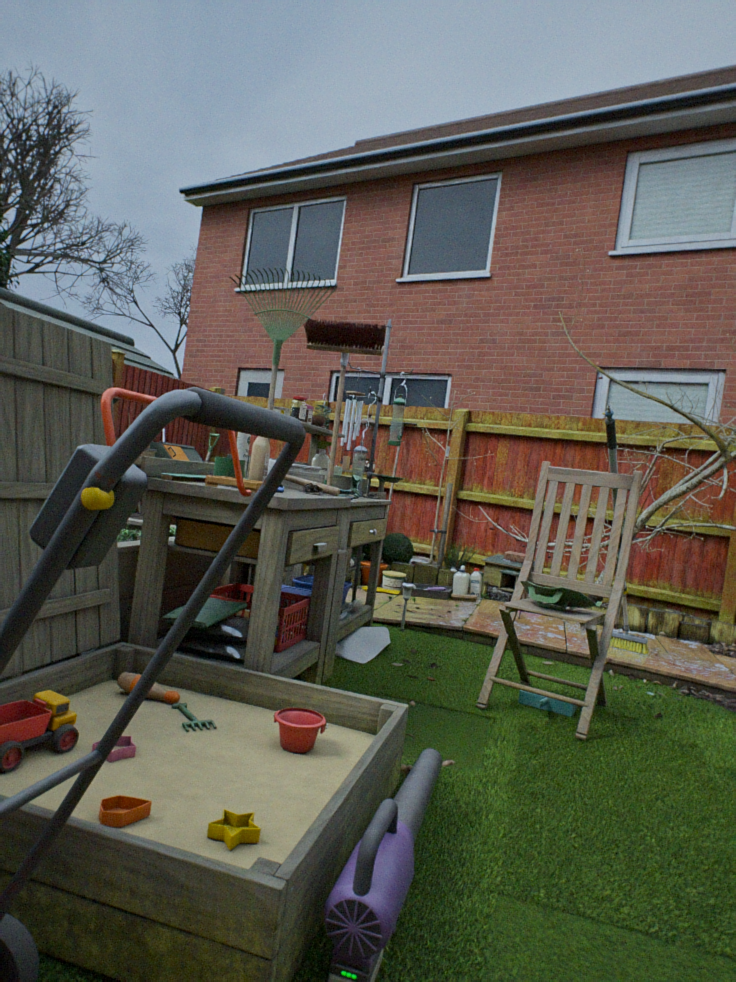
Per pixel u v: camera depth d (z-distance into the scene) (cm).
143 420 54.5
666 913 158.9
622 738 272.6
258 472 271.8
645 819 203.9
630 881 168.4
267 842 138.6
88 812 140.6
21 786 147.3
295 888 115.3
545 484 321.4
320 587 278.8
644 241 690.4
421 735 248.8
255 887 109.3
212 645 237.7
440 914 147.3
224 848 134.3
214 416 60.4
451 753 235.5
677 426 544.0
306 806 155.4
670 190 682.7
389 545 583.3
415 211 845.8
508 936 142.7
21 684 183.6
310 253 938.2
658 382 679.3
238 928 110.0
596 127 692.2
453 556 598.5
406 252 848.8
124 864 115.6
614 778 232.2
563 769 233.8
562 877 167.2
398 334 843.6
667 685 374.2
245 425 66.8
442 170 821.4
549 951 140.2
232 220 1016.2
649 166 695.2
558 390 728.0
